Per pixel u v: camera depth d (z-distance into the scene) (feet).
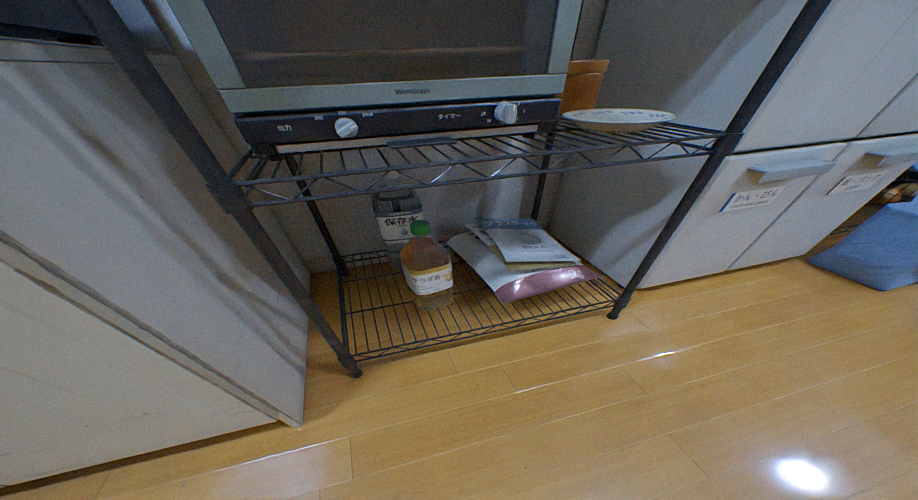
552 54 0.998
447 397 1.865
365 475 1.524
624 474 1.492
